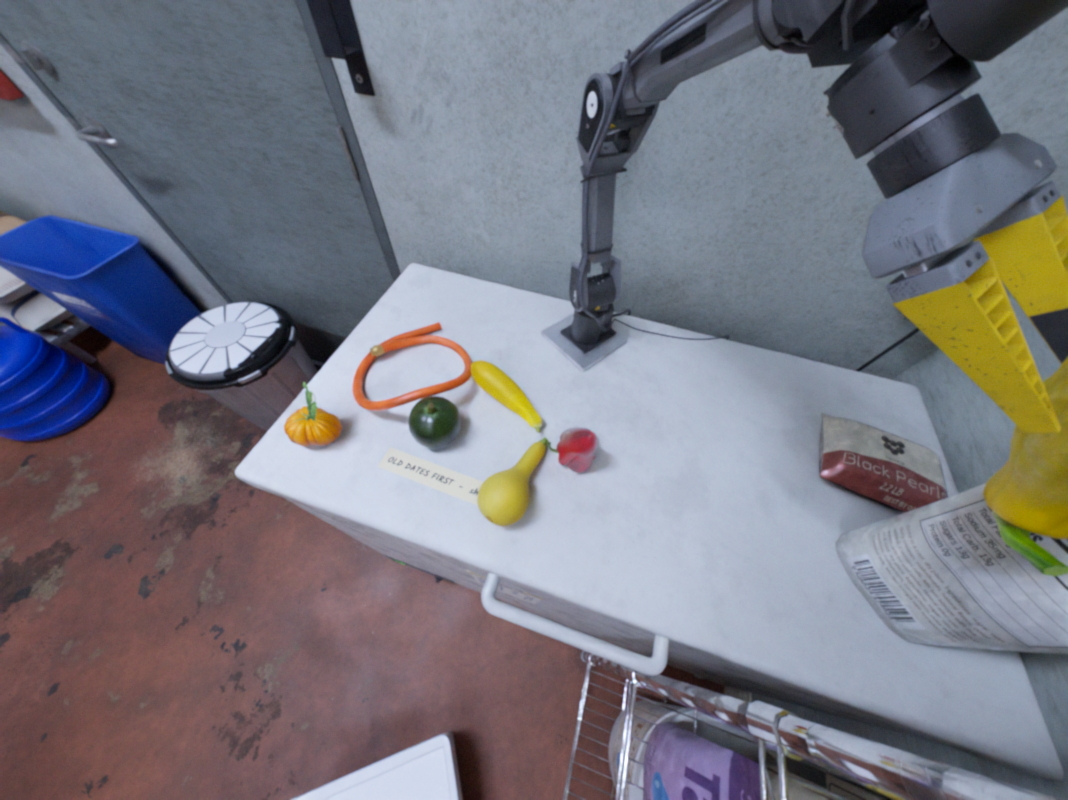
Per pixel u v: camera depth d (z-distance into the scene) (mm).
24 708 1036
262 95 779
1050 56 433
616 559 536
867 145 234
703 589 517
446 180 803
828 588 524
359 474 596
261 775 978
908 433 681
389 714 1057
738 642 483
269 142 867
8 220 1416
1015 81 455
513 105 648
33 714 1030
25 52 857
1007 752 430
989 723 444
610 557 537
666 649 493
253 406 1339
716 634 487
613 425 668
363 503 569
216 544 1301
